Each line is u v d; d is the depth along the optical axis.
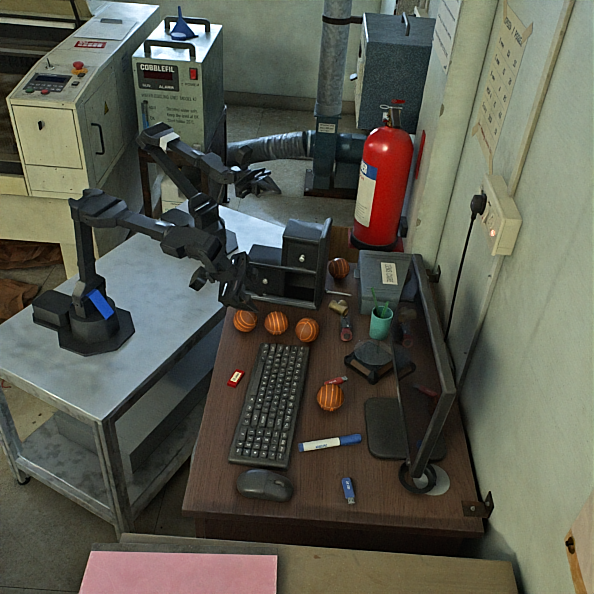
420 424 1.095
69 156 2.287
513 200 1.193
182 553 0.956
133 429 1.913
